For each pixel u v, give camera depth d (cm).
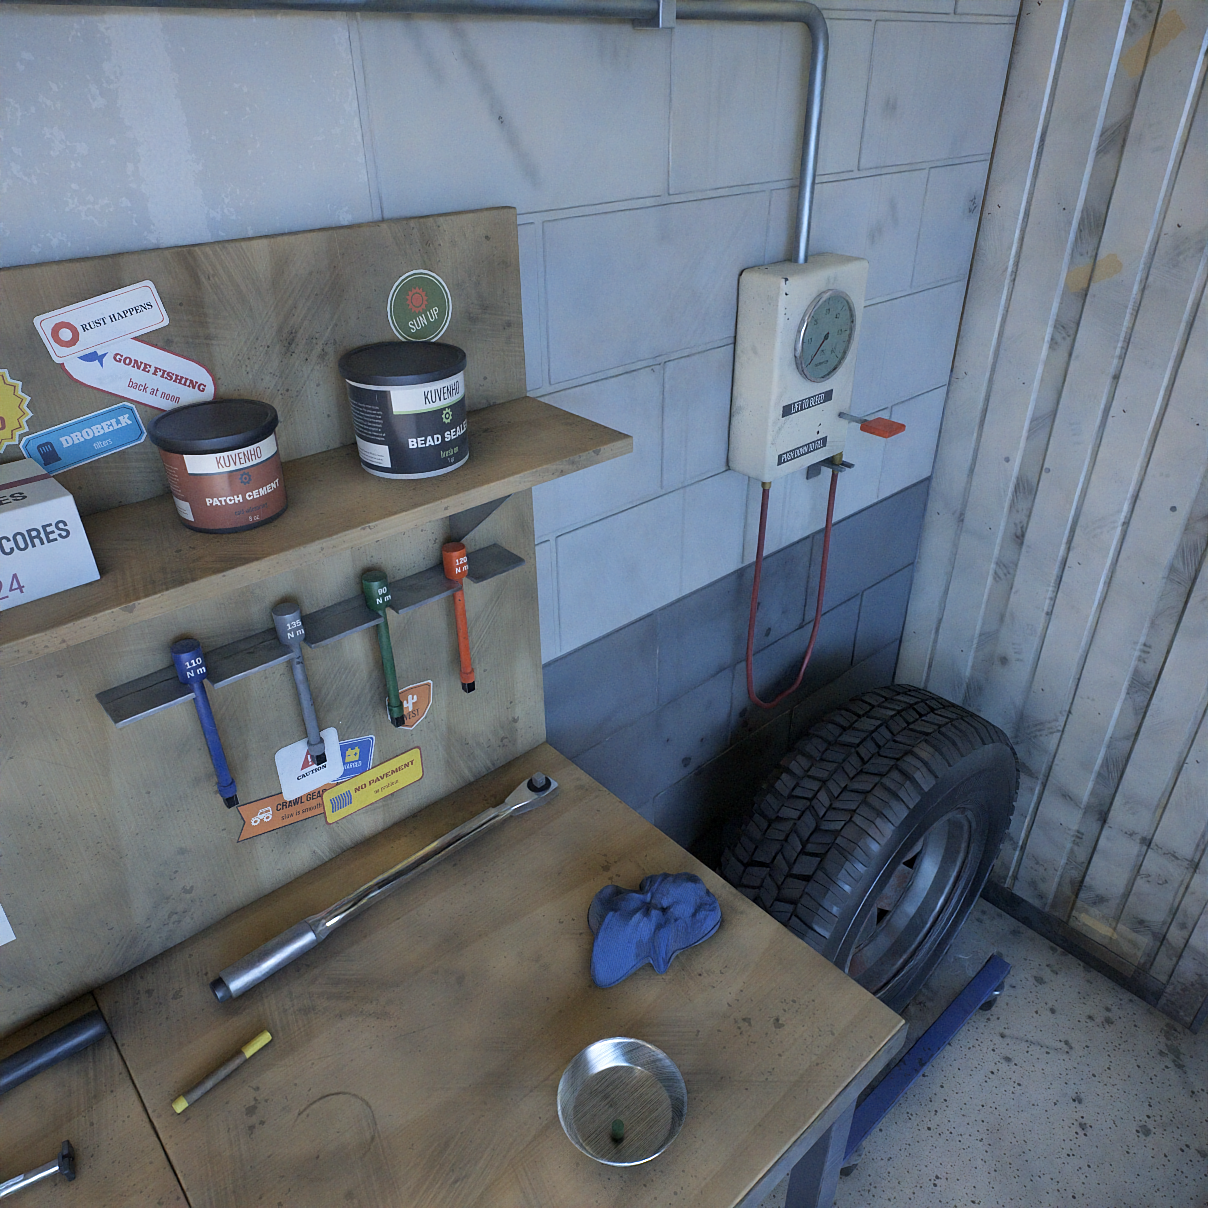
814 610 178.9
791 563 166.7
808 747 152.1
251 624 93.5
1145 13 136.5
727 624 160.2
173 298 76.9
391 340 91.8
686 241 118.8
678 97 108.9
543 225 103.4
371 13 82.4
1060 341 162.3
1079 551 172.5
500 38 91.4
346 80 83.2
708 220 120.0
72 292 71.8
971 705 204.2
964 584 194.0
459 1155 82.9
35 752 83.8
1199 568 157.9
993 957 193.4
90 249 74.9
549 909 106.7
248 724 97.9
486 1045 92.1
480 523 100.4
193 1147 83.7
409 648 108.8
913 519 192.2
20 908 88.7
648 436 128.0
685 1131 84.6
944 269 162.9
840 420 143.5
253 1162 82.5
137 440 79.2
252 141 79.9
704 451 137.6
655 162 110.4
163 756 92.6
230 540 74.5
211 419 75.0
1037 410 169.7
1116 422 159.5
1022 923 214.1
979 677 200.0
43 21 67.4
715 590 153.8
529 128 97.4
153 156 75.4
